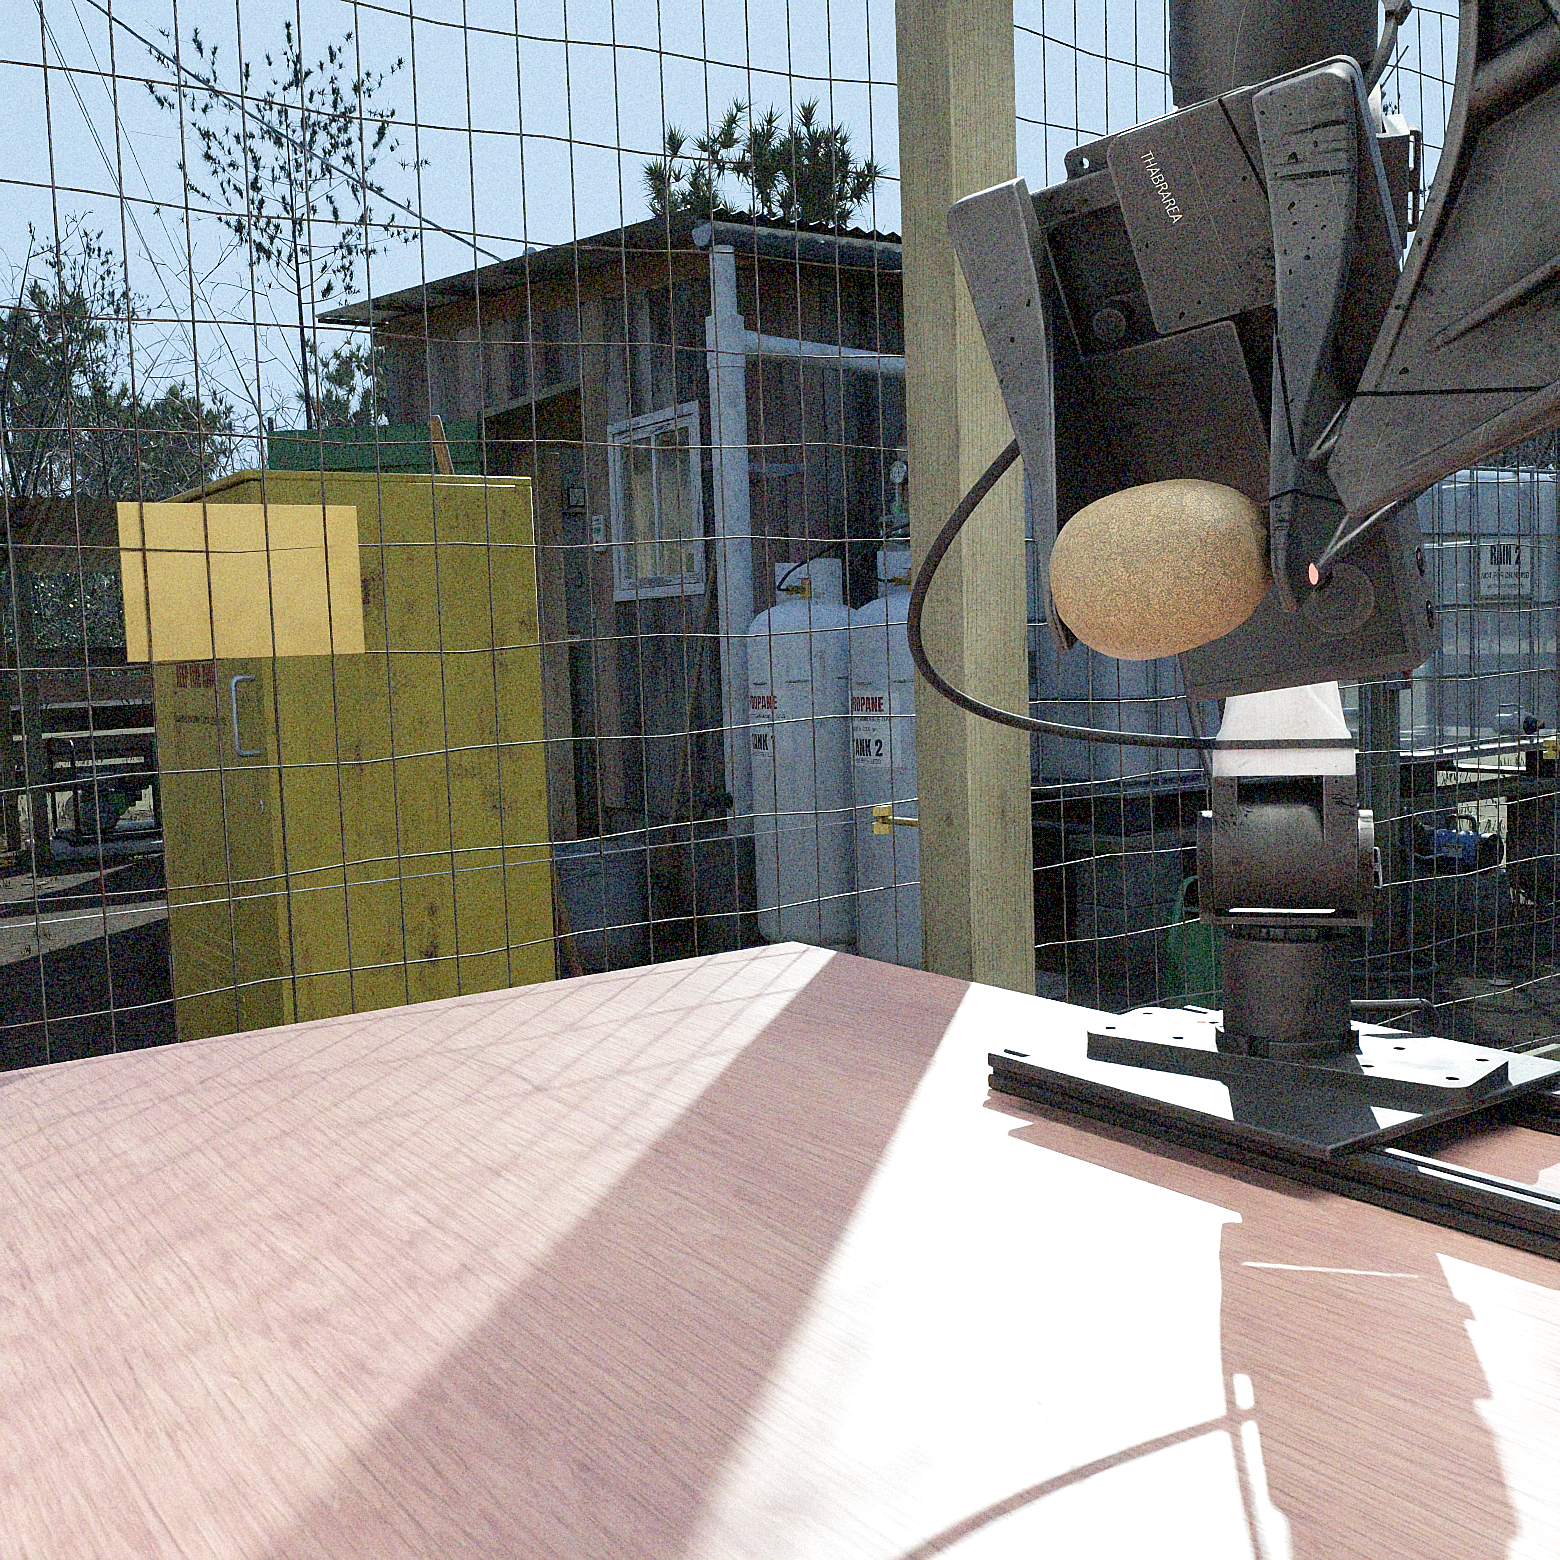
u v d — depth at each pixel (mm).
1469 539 5536
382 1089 938
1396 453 338
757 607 5557
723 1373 555
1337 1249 645
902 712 4223
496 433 7256
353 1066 993
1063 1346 566
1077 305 443
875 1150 792
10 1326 618
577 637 8477
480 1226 707
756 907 5128
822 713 4632
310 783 2796
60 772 9256
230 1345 593
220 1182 780
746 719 5127
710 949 5251
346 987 2850
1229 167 391
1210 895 803
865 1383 544
